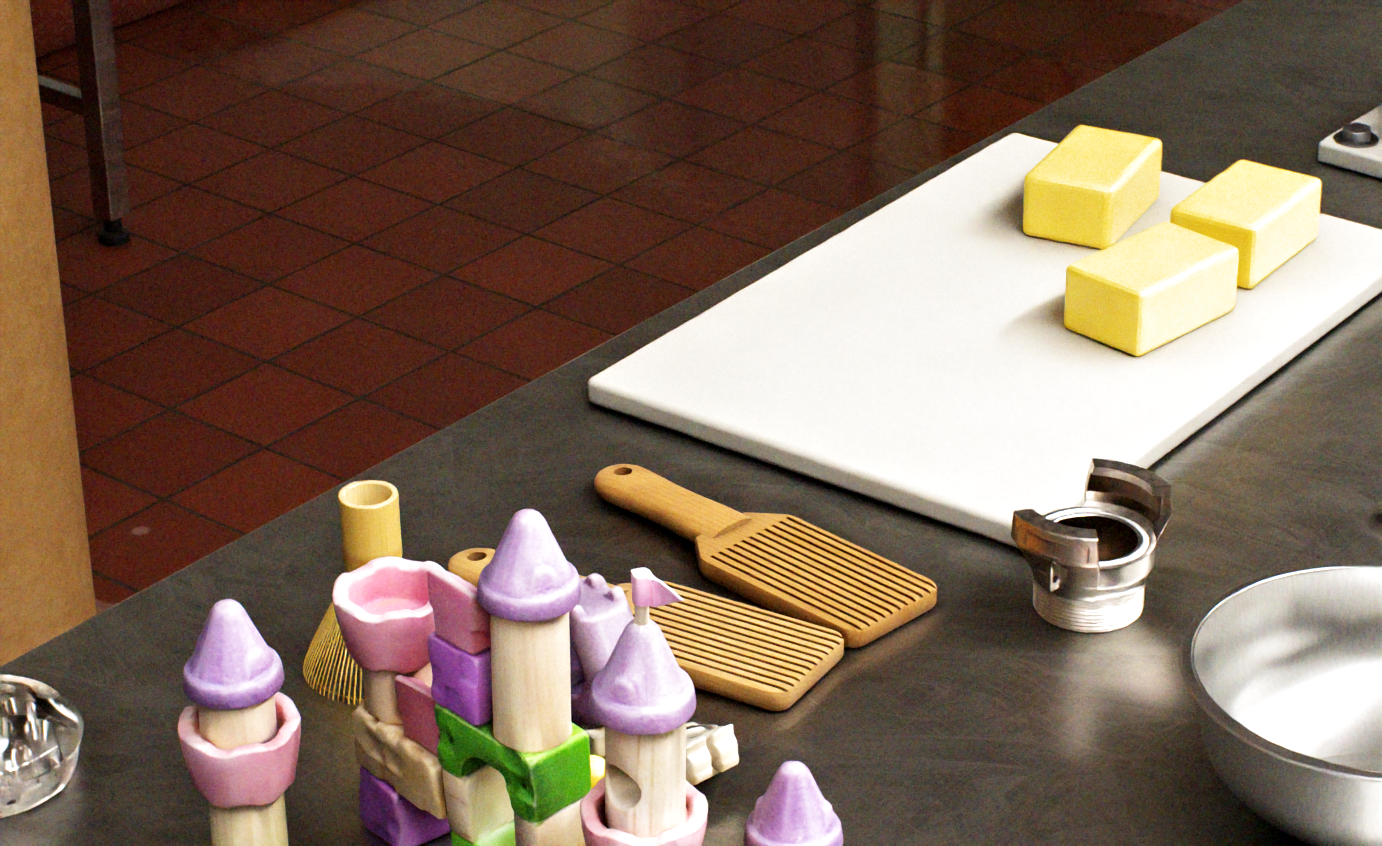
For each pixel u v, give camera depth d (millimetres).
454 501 1932
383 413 3907
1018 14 5044
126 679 1764
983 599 1828
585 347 4056
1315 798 1546
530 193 4468
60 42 4949
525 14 5065
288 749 1532
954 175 2297
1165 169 2349
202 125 4690
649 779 1447
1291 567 1856
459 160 4570
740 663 1747
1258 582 1675
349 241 4337
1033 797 1658
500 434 2005
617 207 4424
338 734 1715
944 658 1775
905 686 1750
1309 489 1935
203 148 4617
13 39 2932
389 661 1569
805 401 2000
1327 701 1693
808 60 4885
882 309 2111
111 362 4033
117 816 1651
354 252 4307
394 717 1593
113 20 5019
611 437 2000
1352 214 2278
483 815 1567
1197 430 1995
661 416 2003
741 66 4867
